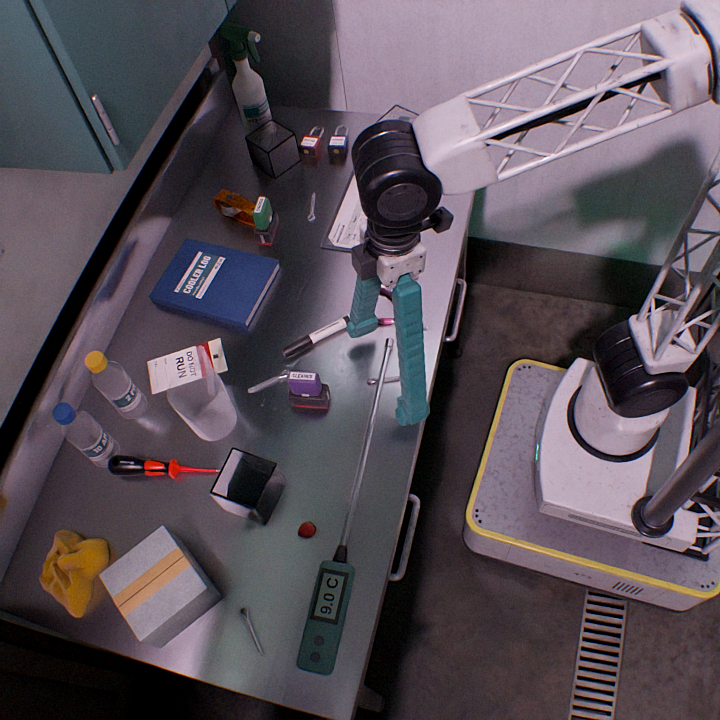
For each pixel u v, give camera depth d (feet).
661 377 3.702
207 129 4.679
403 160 2.197
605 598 5.673
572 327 7.139
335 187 4.440
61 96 2.178
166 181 4.273
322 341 3.819
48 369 3.805
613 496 4.343
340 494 3.343
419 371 3.069
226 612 3.087
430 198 2.295
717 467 3.242
